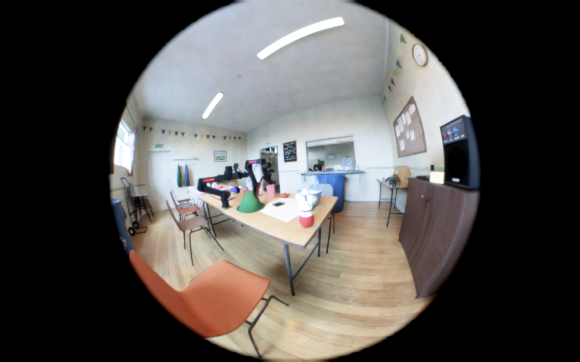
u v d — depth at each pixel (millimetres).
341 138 3081
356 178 2866
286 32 709
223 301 218
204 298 190
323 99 2836
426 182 495
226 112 2941
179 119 2208
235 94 2171
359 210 2183
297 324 290
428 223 396
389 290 360
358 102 2522
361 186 2805
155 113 1209
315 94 2592
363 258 853
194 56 595
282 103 3029
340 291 537
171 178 2263
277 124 4125
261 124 4520
